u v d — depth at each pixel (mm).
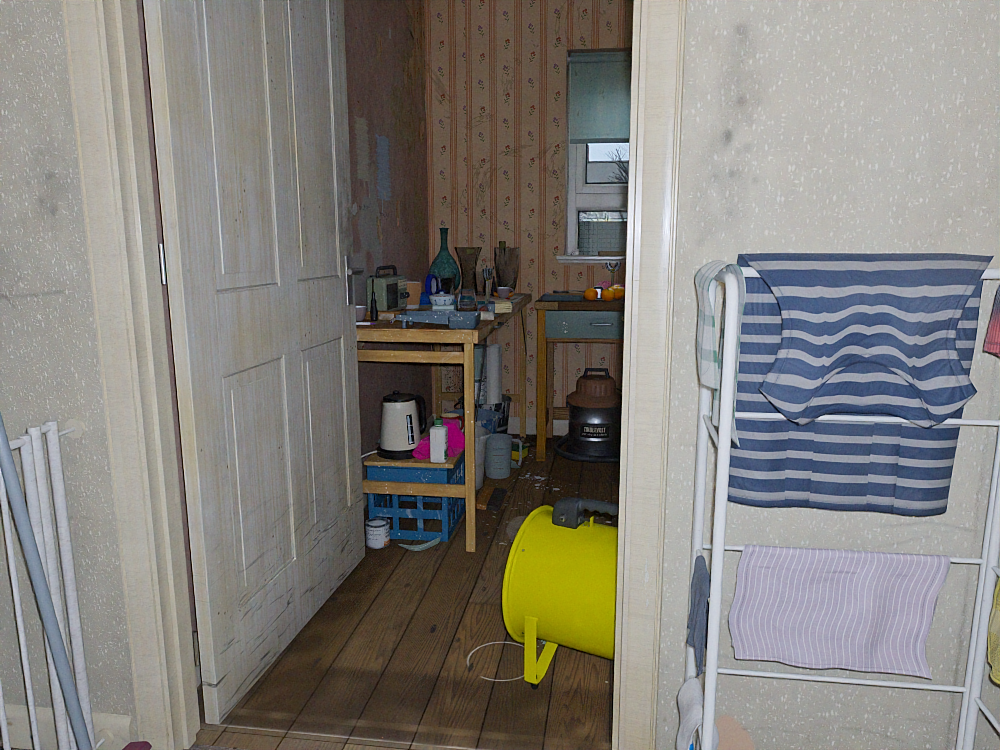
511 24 3824
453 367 4210
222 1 1609
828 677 1263
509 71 3869
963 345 1144
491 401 3848
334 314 2252
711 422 1127
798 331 1114
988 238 1179
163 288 1686
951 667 1317
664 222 1228
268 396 1867
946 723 1338
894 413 1126
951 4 1126
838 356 1105
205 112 1566
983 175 1163
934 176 1173
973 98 1145
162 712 1562
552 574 1760
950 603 1296
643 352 1278
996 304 1088
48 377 1462
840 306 1097
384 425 2722
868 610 1210
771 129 1194
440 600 2285
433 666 1934
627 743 1422
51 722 1600
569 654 1989
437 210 4056
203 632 1647
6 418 1492
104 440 1470
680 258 1251
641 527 1336
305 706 1770
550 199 3961
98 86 1326
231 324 1683
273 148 1848
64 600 1555
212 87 1582
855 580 1218
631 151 1260
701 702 1181
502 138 3937
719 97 1196
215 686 1669
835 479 1211
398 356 2540
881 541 1293
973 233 1181
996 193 1166
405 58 3554
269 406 1874
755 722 1389
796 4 1155
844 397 1133
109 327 1405
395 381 3527
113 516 1500
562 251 4004
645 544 1338
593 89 3902
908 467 1189
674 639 1381
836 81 1168
